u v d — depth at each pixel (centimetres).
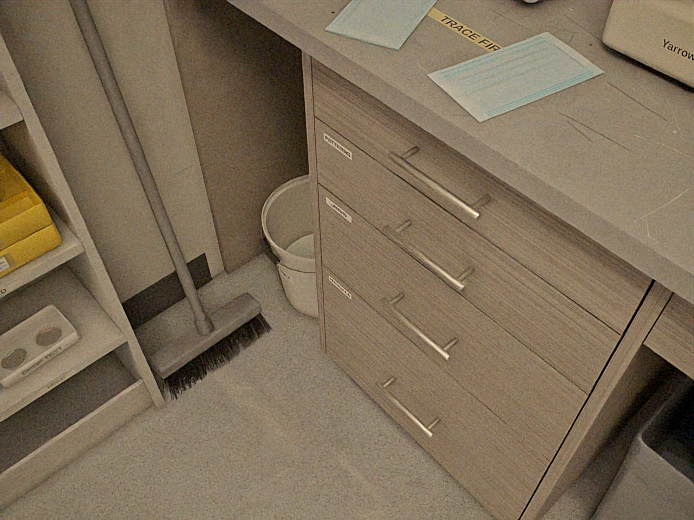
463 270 87.6
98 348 122.4
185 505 133.8
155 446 141.9
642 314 67.4
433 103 71.5
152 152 134.1
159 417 146.2
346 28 80.6
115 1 110.3
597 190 62.9
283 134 155.0
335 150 96.2
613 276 67.7
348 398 149.0
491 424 104.3
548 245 72.6
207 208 155.0
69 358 121.0
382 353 121.7
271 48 137.0
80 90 115.3
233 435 143.4
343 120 90.4
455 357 101.7
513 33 80.3
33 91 109.6
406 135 81.5
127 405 141.6
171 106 130.7
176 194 145.5
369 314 117.0
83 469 138.7
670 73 72.2
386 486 136.2
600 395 79.6
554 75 74.6
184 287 137.2
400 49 78.2
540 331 81.9
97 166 126.9
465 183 77.8
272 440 142.7
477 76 74.1
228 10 124.2
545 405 89.8
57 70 110.3
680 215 60.8
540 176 64.2
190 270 163.3
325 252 117.3
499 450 106.8
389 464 139.2
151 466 139.0
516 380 92.0
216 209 154.1
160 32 119.5
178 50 121.8
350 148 92.8
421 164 82.3
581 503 133.8
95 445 142.0
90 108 118.7
